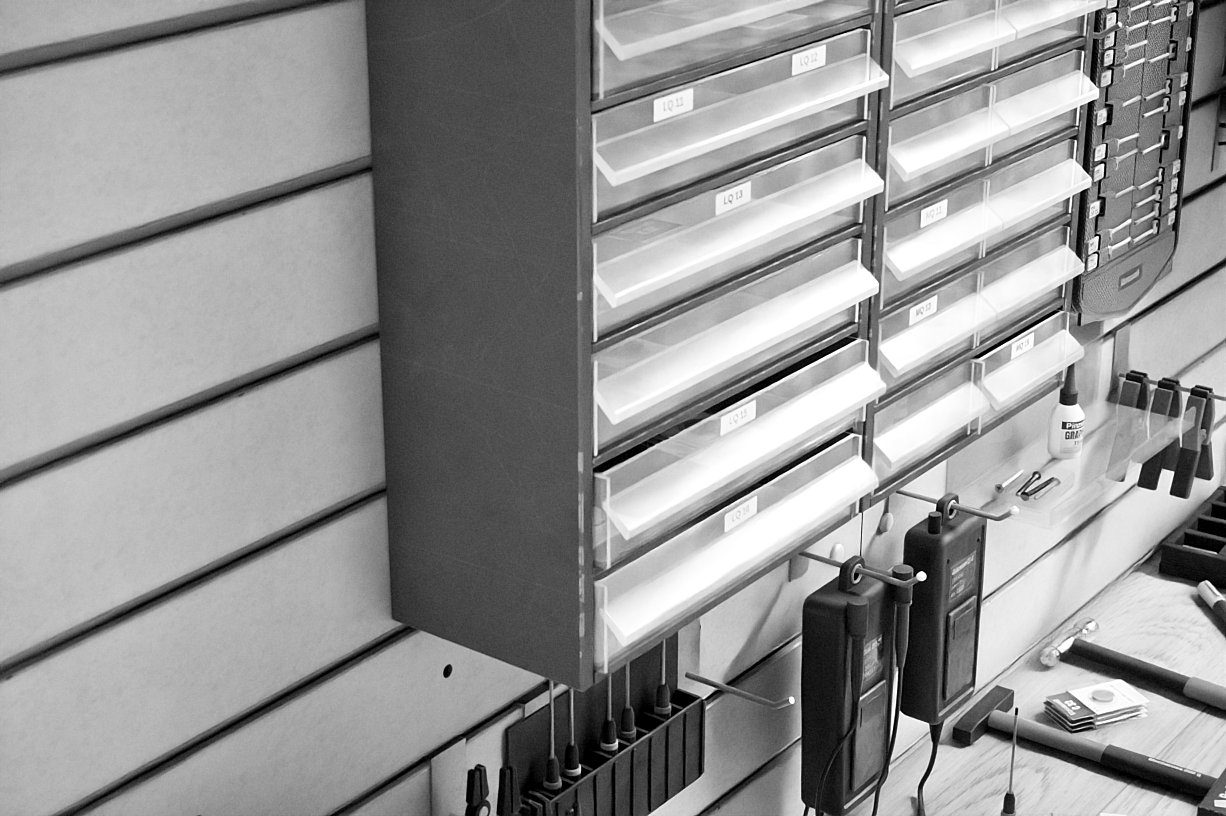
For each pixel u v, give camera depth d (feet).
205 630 3.892
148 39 3.520
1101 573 7.346
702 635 5.305
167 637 3.819
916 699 5.972
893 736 5.708
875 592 5.499
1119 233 6.625
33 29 3.290
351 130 3.901
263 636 4.020
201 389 3.747
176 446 3.730
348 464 4.102
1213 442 7.946
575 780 4.874
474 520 4.066
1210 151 7.268
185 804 3.954
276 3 3.730
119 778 3.809
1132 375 7.002
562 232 3.714
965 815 6.131
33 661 3.591
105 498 3.626
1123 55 6.313
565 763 4.872
